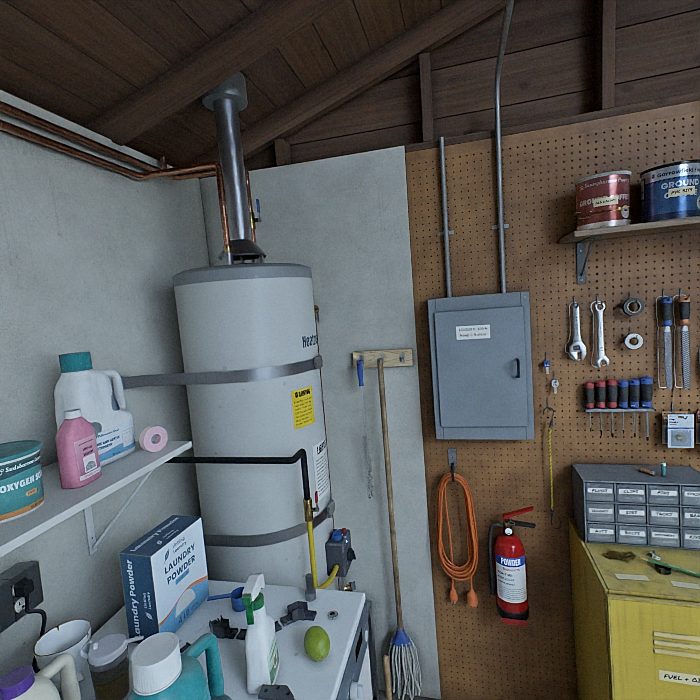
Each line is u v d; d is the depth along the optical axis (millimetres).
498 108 1610
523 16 1665
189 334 1441
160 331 1643
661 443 1644
